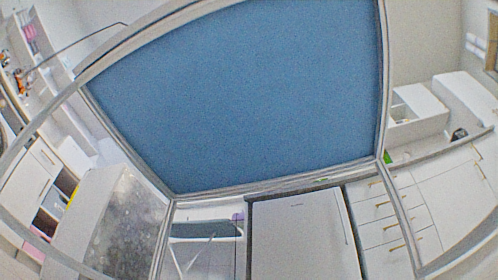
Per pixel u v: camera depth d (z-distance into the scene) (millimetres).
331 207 1005
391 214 855
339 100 647
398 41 1992
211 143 802
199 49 559
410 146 1678
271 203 1158
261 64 585
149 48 554
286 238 965
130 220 972
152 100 679
